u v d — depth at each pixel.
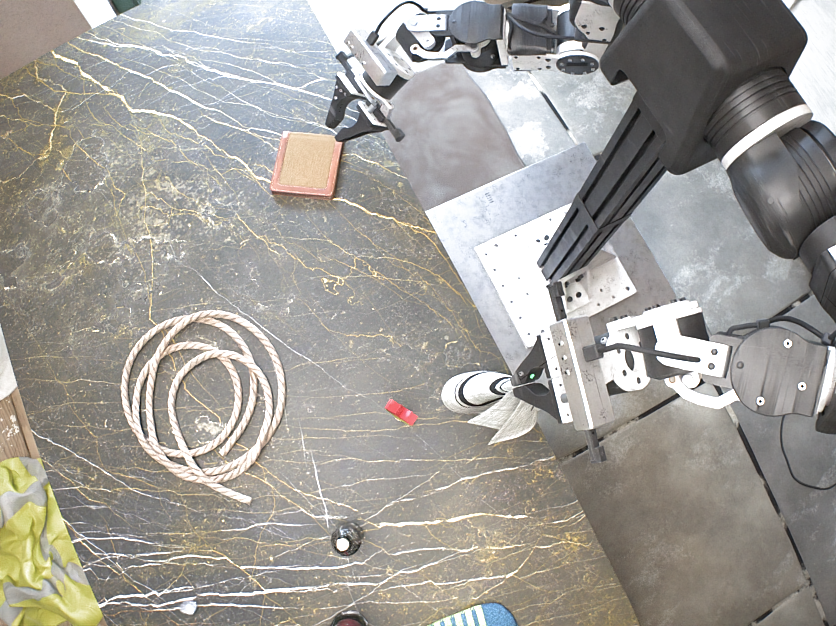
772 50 0.459
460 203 1.247
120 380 0.901
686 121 0.529
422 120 1.812
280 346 0.915
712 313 1.679
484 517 0.856
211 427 0.886
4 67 1.215
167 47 1.046
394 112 1.819
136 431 0.863
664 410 1.614
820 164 0.453
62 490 0.859
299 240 0.955
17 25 1.136
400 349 0.914
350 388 0.900
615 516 1.548
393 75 0.800
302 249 0.951
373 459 0.876
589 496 1.561
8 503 0.998
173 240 0.955
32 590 0.982
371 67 0.797
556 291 0.590
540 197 1.251
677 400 1.622
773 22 0.463
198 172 0.984
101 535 0.844
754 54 0.456
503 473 0.871
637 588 1.501
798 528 1.529
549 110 1.832
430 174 1.769
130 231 0.959
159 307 0.929
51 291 0.935
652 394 1.625
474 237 1.229
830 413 0.400
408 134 1.801
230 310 0.928
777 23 0.463
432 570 0.838
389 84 0.814
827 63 1.217
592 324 1.187
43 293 0.934
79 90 1.027
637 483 1.568
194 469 0.849
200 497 0.861
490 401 0.785
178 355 0.911
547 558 0.842
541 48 0.769
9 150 1.000
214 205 0.969
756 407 0.423
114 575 0.830
